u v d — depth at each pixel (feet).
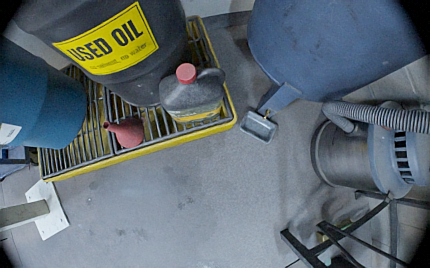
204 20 2.323
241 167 2.285
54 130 1.438
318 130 2.092
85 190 2.217
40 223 2.064
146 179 2.256
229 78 2.455
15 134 0.979
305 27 0.807
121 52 0.864
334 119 1.385
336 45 0.747
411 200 1.173
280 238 2.146
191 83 1.070
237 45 2.539
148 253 2.106
